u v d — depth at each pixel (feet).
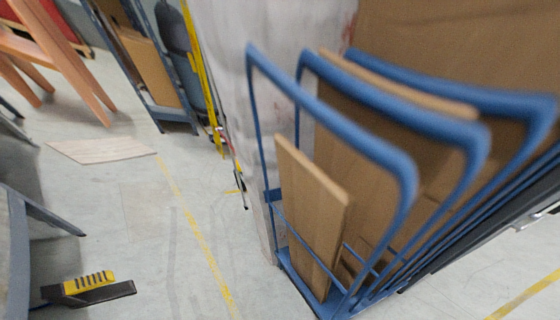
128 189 3.926
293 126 1.753
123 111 5.580
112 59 7.105
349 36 1.604
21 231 2.350
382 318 2.798
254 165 1.793
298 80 1.412
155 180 4.235
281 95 1.572
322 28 1.486
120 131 5.037
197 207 3.934
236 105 1.494
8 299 1.864
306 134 1.857
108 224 3.332
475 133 0.753
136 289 2.688
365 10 1.316
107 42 4.454
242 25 1.295
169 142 5.214
